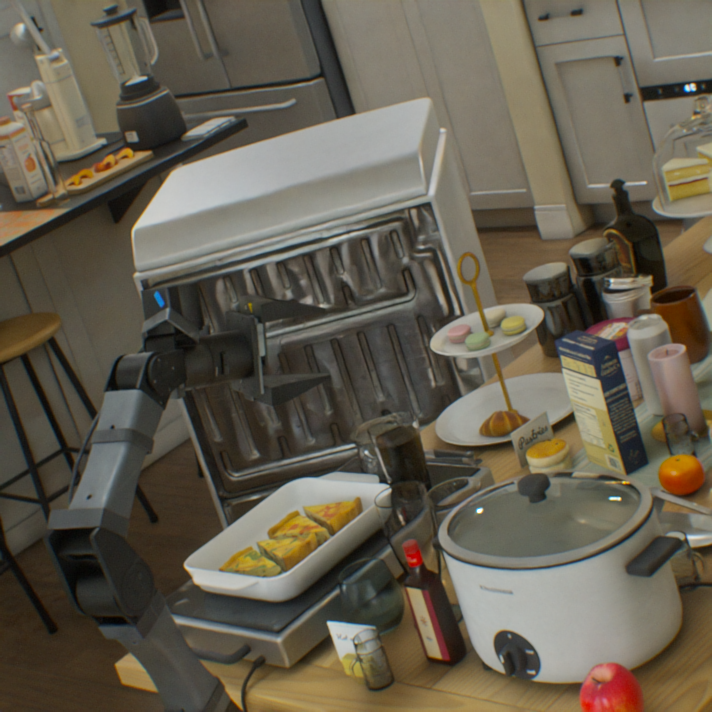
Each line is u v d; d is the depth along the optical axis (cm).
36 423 538.0
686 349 309.7
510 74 635.9
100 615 211.4
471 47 649.7
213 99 729.7
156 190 568.9
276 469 445.6
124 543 208.6
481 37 644.7
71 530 210.2
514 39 628.1
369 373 434.6
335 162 433.5
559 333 331.8
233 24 703.0
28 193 528.0
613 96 617.9
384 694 241.8
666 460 269.4
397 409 436.7
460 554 230.4
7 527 531.4
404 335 429.8
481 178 673.8
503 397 323.4
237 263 428.3
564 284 330.3
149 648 214.2
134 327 563.3
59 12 840.1
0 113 819.8
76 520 207.5
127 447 211.7
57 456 535.2
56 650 465.2
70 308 545.0
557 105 634.5
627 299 325.9
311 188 424.1
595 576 221.7
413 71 672.1
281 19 684.4
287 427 441.3
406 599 264.7
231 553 278.3
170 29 728.4
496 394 325.2
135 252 431.1
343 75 700.6
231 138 732.8
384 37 675.3
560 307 330.4
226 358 224.8
